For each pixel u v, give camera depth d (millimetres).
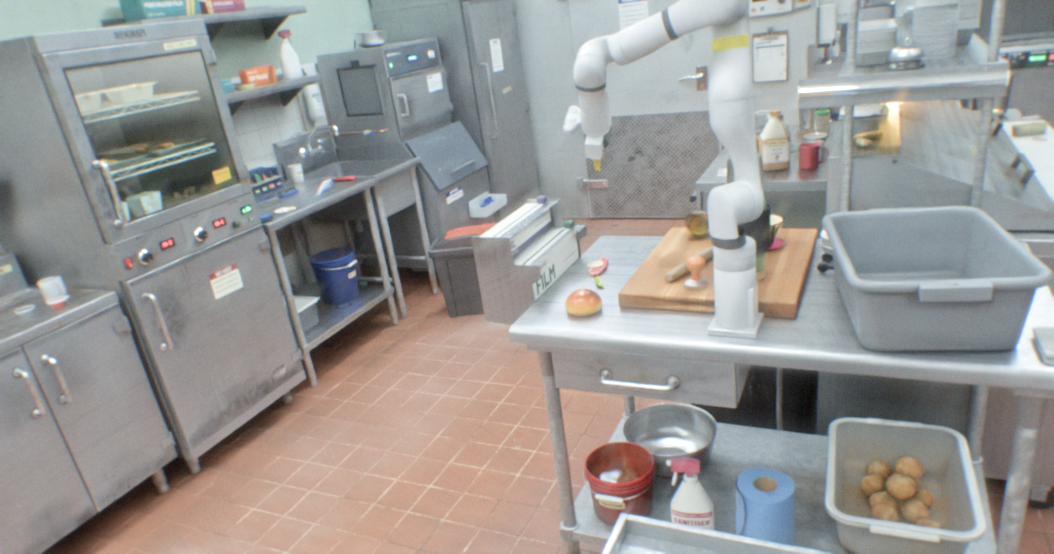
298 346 3577
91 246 2633
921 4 2005
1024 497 1496
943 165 2103
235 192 3061
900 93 1912
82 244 2652
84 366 2551
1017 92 5836
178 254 2828
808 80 1993
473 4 4673
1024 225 1969
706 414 2338
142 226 2678
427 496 2711
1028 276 1399
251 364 3190
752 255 1570
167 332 2736
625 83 5212
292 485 2895
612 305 1880
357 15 4827
